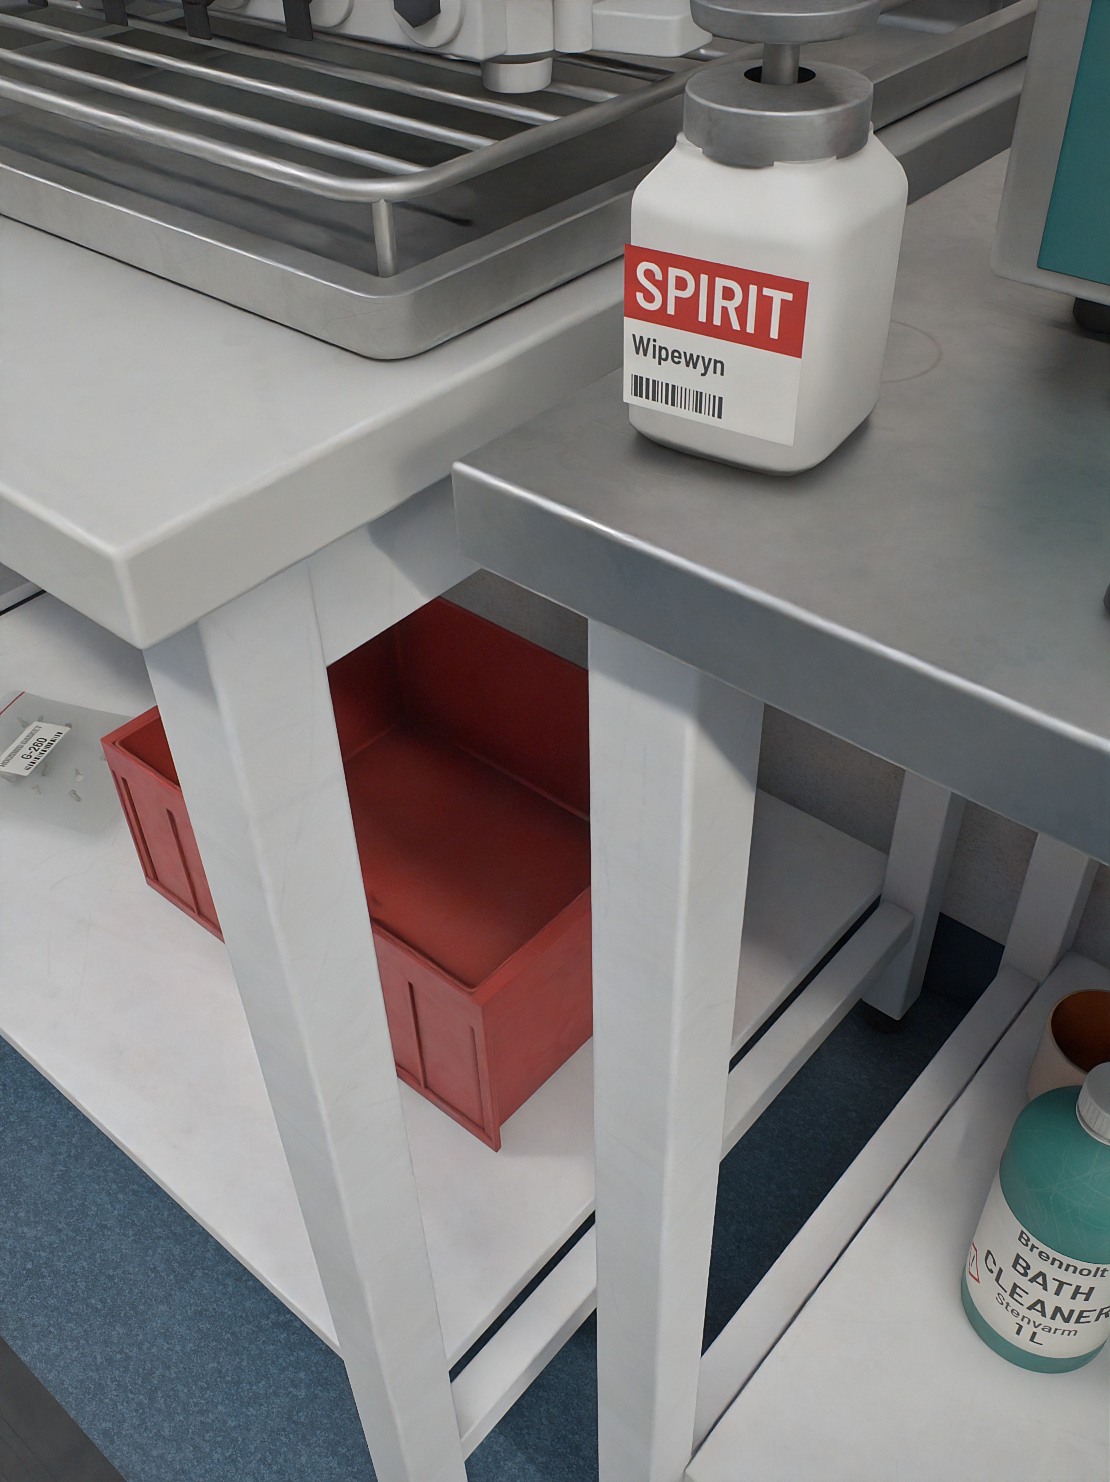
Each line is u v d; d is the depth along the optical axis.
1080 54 0.339
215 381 0.383
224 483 0.339
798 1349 0.835
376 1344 0.658
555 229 0.408
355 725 1.238
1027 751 0.270
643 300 0.321
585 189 0.485
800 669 0.300
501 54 0.422
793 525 0.318
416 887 1.121
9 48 0.626
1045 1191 0.719
